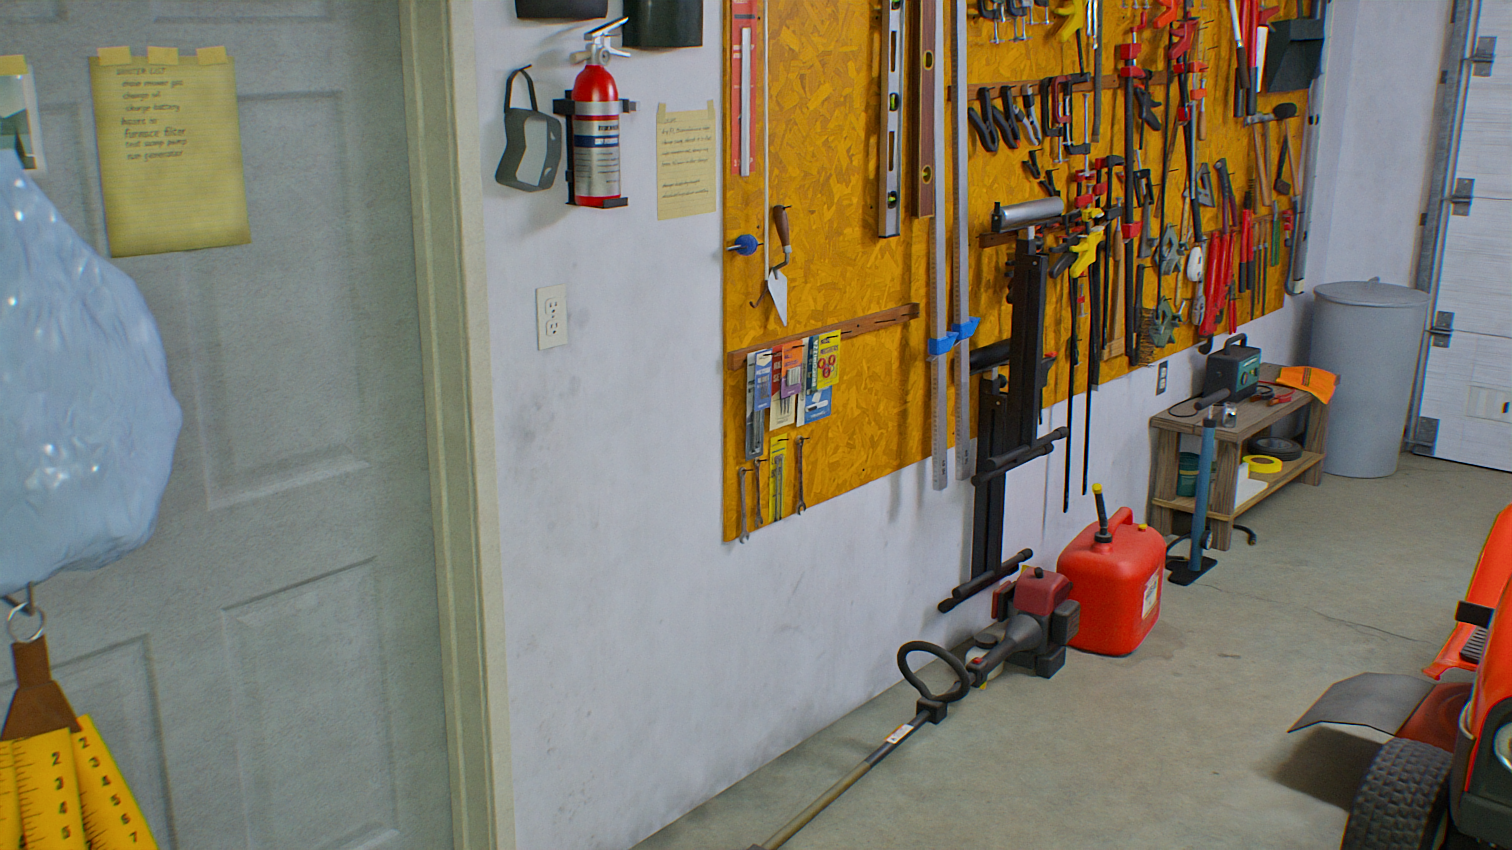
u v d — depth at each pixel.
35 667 1.316
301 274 2.212
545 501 2.586
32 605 1.282
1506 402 5.362
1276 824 3.072
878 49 3.090
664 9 2.483
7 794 1.317
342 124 2.217
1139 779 3.250
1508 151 5.180
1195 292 4.736
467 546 2.475
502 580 2.541
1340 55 5.420
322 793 2.441
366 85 2.235
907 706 3.587
